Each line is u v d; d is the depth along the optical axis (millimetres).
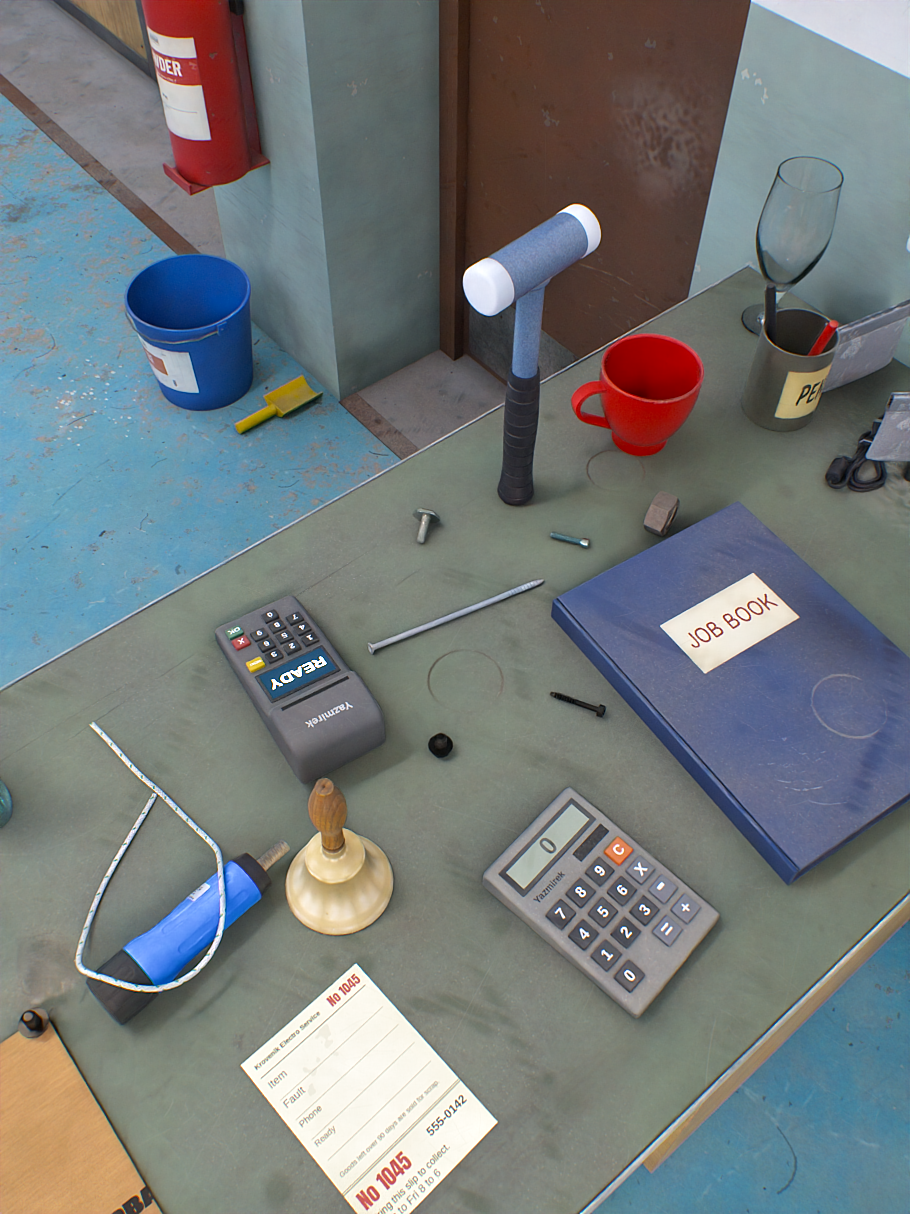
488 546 1067
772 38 1193
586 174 2009
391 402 2571
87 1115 753
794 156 1247
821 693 939
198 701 958
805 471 1130
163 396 2577
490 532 1077
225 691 965
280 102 2089
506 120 2108
